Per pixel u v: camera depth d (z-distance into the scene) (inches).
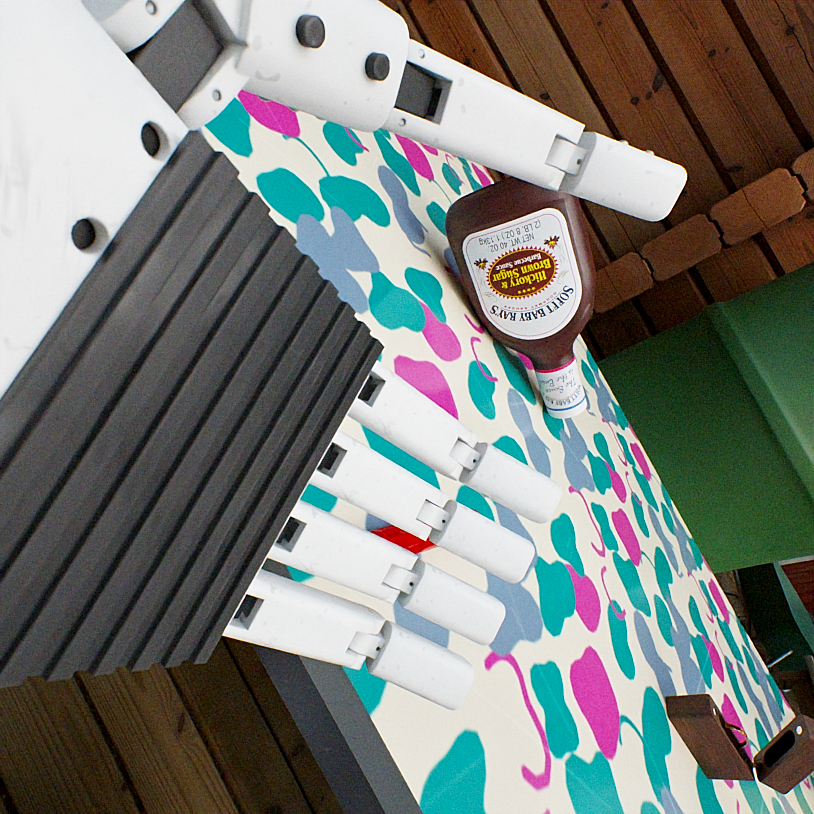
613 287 53.08
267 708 39.54
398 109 3.65
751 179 51.93
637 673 16.62
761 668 30.66
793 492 34.73
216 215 2.58
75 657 2.75
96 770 30.12
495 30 60.45
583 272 16.72
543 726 11.45
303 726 9.71
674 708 16.99
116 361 2.42
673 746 16.29
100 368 2.31
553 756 11.25
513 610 12.57
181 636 3.40
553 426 20.72
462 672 5.52
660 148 55.10
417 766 8.34
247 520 3.55
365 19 3.00
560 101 58.81
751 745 22.49
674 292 57.69
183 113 2.71
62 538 2.51
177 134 2.43
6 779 27.30
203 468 3.11
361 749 8.39
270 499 3.66
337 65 3.02
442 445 5.47
